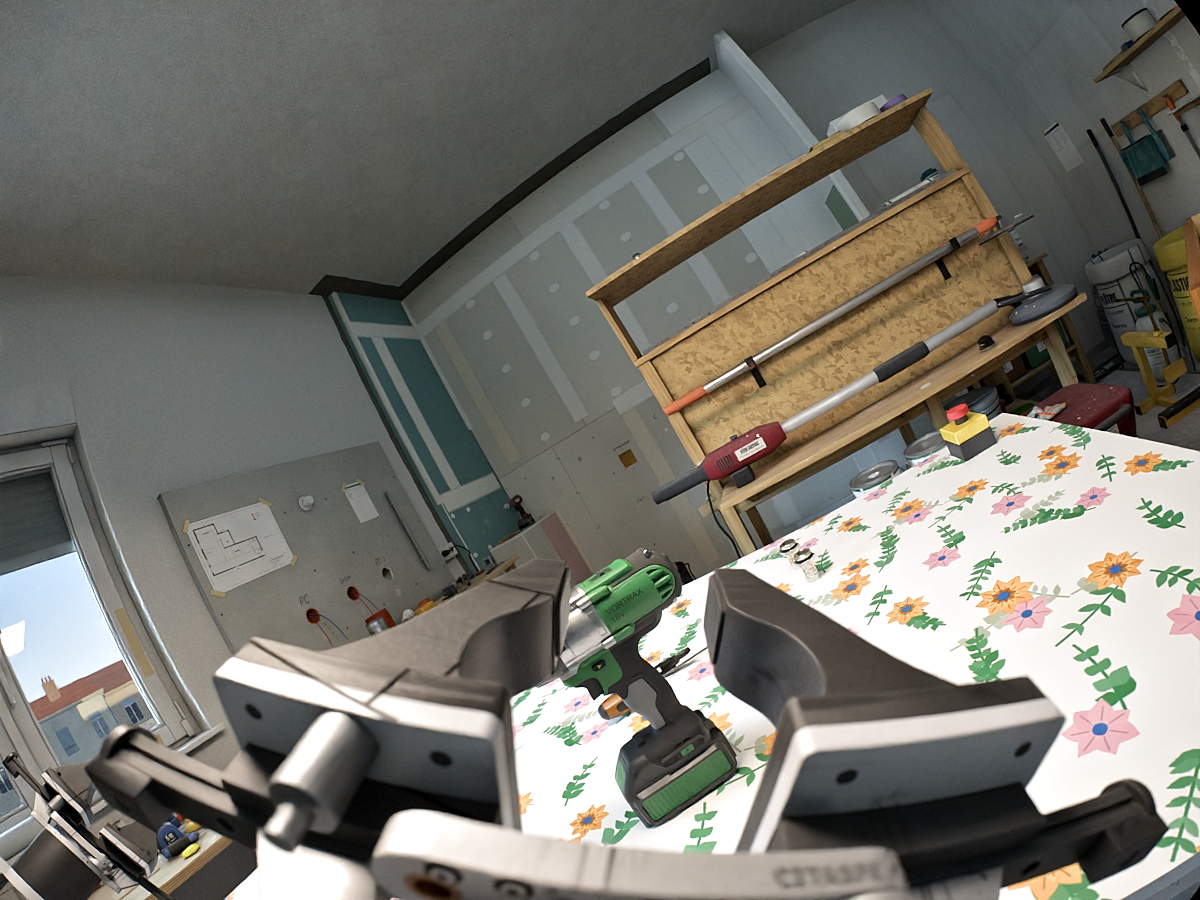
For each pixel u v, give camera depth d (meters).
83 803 0.205
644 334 3.210
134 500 1.453
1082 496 0.402
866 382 1.300
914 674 0.074
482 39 1.741
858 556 0.660
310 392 2.559
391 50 1.559
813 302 1.446
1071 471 0.455
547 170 3.094
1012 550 0.425
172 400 1.766
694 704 0.555
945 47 2.219
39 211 1.089
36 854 0.153
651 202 3.034
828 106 2.597
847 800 0.051
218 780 0.056
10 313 1.157
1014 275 1.207
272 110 1.498
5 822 0.630
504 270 3.429
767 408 1.552
